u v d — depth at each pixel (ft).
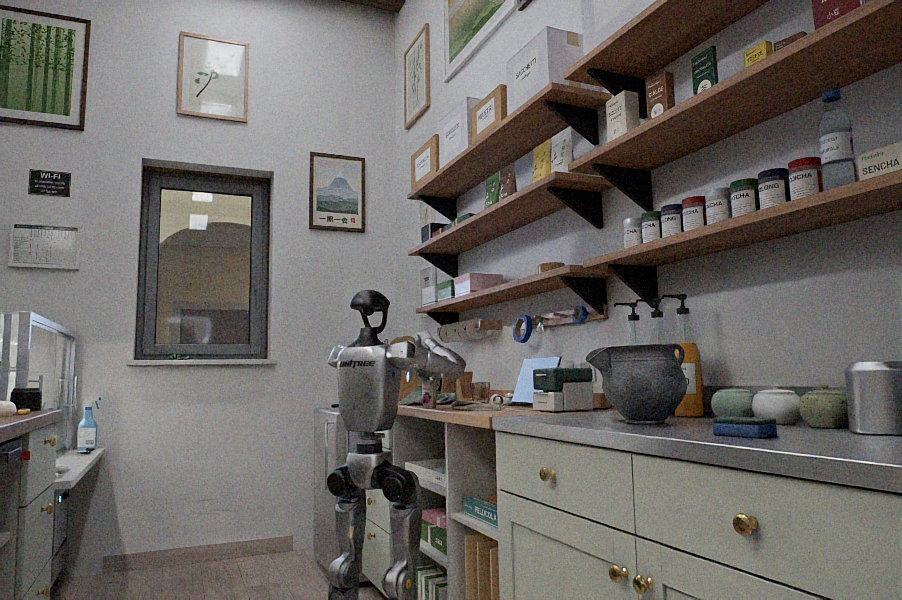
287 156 13.129
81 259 11.377
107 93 11.874
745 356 5.289
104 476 11.121
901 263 4.154
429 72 12.295
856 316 4.425
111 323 11.453
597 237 7.222
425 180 10.106
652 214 5.790
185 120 12.391
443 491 7.237
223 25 12.909
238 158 12.720
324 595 9.709
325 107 13.589
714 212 5.082
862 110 4.425
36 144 11.296
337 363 7.179
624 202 6.802
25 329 7.537
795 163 4.412
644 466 4.040
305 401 12.690
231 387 12.157
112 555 11.000
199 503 11.688
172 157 12.213
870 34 3.820
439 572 8.324
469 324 9.297
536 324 8.270
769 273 5.098
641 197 6.331
